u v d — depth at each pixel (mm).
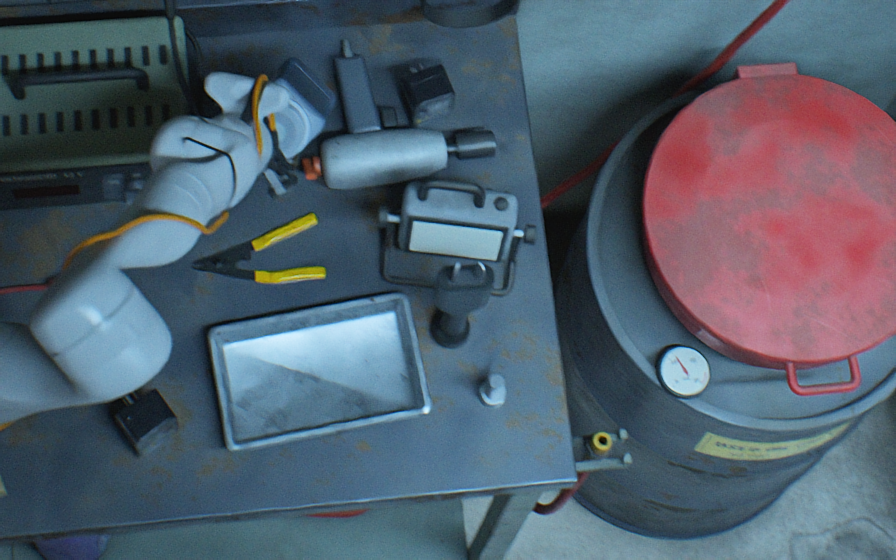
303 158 2567
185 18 2565
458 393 2464
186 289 2482
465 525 3292
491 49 2656
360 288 2505
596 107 3070
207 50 2614
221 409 2392
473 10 2540
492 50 2656
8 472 2370
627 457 2528
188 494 2381
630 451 2966
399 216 2427
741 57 2960
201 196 1967
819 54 2985
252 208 2533
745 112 2665
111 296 1755
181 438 2407
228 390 2431
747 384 2690
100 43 2431
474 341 2493
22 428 2393
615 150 2791
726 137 2645
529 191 2581
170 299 2475
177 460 2396
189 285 2485
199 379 2438
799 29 2891
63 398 1814
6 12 2510
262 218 2529
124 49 2431
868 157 2653
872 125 2680
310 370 2454
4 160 2359
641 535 3314
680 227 2591
